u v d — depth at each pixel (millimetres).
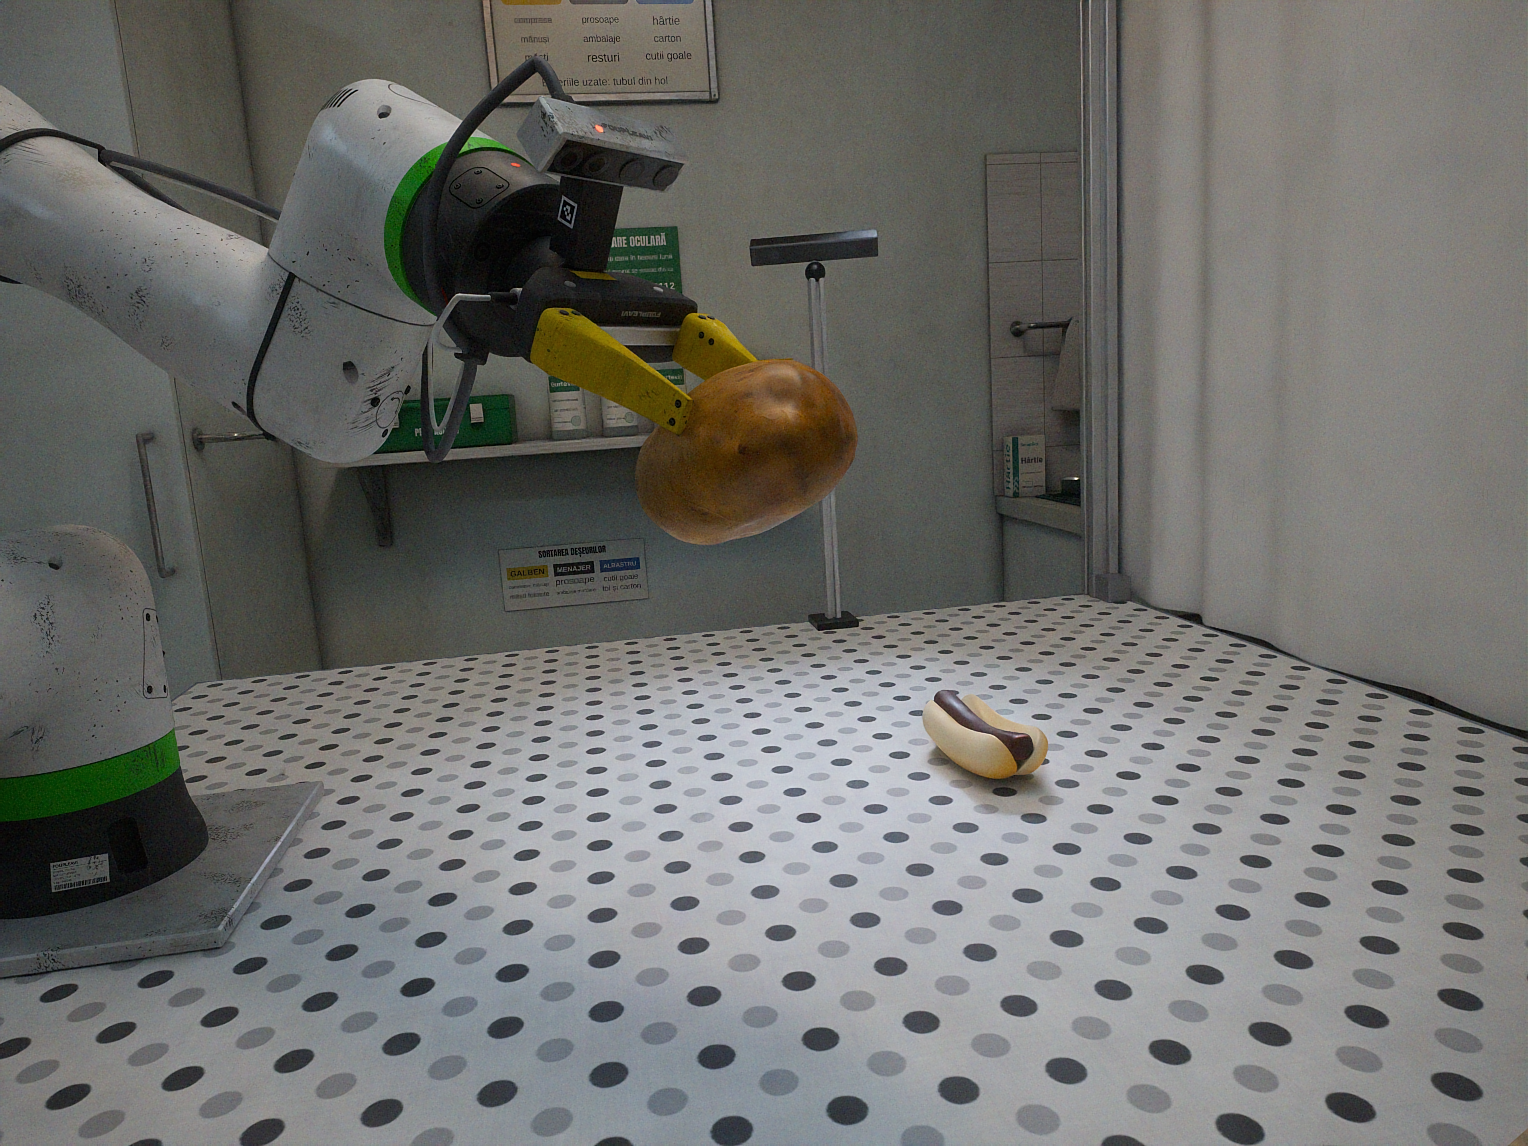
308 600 2024
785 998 558
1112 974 561
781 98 2050
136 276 615
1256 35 1133
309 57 1903
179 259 616
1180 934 597
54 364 1431
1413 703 966
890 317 2156
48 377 1432
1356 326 1018
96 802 697
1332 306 1041
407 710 1154
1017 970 571
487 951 627
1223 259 1214
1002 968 574
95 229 622
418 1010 569
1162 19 1297
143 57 1464
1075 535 1915
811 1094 481
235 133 1835
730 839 763
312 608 2047
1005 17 2096
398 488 2050
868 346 2158
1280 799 772
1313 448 1086
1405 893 626
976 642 1295
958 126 2116
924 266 2150
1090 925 613
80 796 690
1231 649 1189
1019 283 2181
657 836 777
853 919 637
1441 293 931
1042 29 2112
